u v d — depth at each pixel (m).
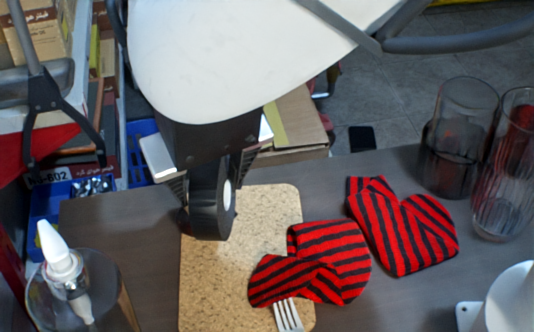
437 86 1.932
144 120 1.498
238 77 0.246
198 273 0.578
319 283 0.549
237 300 0.554
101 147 0.870
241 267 0.581
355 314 0.541
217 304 0.552
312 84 1.618
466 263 0.576
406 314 0.539
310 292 0.543
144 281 0.576
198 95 0.255
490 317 0.447
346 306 0.548
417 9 0.212
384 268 0.577
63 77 0.868
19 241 1.157
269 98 0.267
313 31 0.224
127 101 1.930
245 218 0.625
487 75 1.970
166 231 0.620
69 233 0.621
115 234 0.619
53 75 0.872
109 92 1.341
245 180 0.668
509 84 1.932
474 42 0.203
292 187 0.654
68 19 0.950
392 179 0.661
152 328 0.538
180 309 0.549
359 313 0.542
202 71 0.242
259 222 0.621
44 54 0.866
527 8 2.291
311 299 0.542
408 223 0.596
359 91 1.923
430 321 0.532
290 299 0.536
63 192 1.204
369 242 0.600
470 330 0.510
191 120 0.275
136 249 0.604
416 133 1.771
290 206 0.635
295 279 0.544
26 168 0.884
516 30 0.195
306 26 0.221
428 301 0.547
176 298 0.561
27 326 1.107
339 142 1.754
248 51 0.232
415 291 0.556
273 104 0.982
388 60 2.043
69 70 0.871
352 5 0.213
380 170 0.671
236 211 0.623
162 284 0.573
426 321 0.532
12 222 1.130
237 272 0.577
